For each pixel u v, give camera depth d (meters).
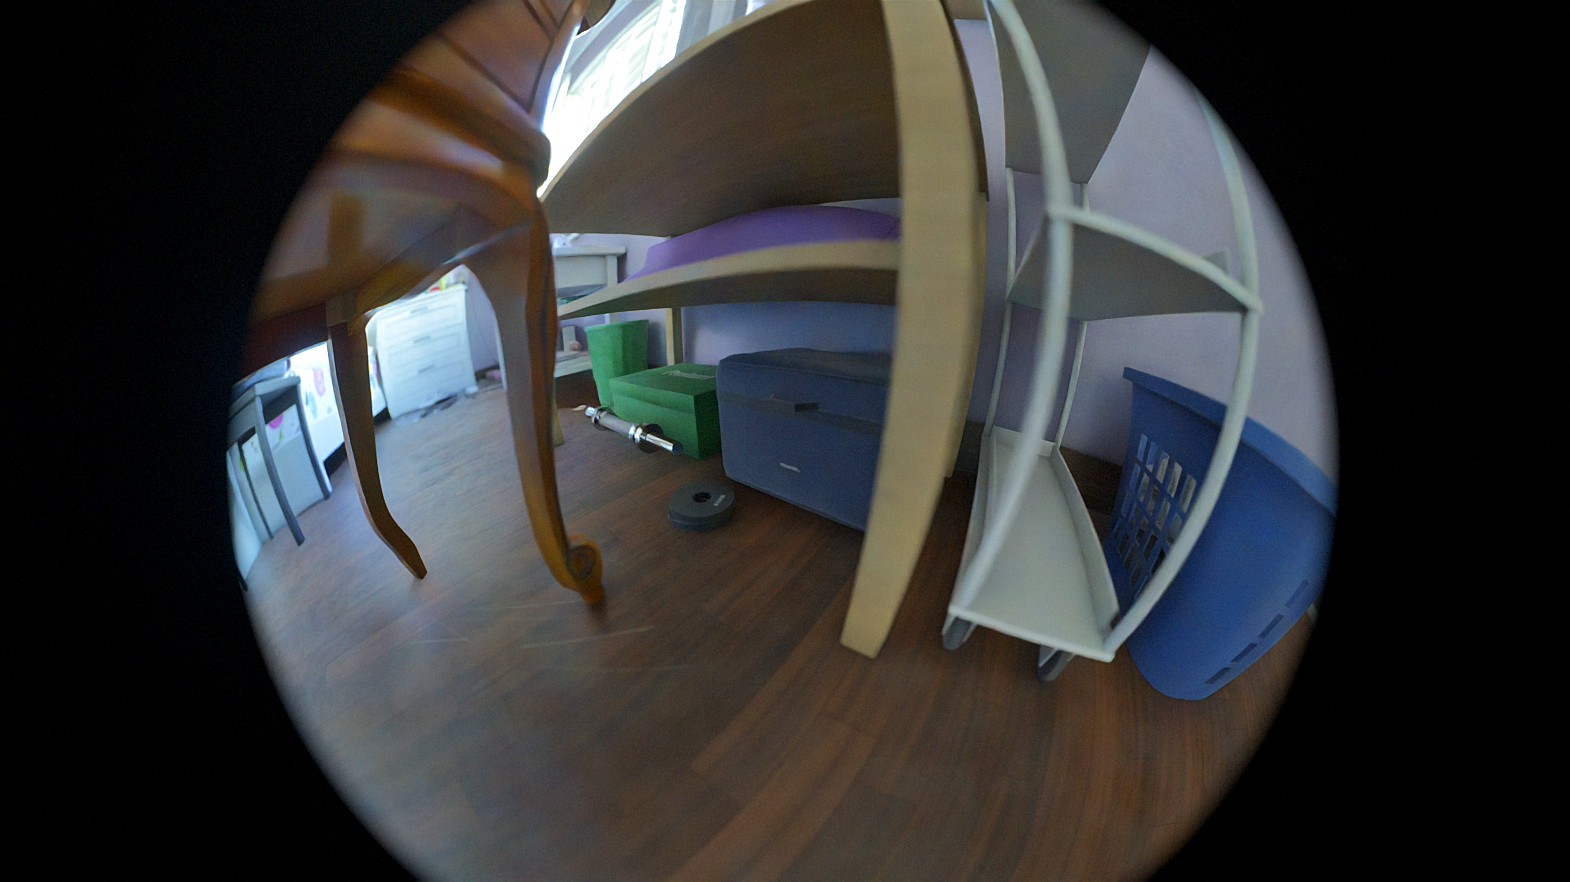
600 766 0.129
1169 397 0.150
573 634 0.231
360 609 0.122
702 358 0.871
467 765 0.077
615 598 0.280
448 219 0.103
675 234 0.688
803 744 0.166
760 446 0.421
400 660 0.115
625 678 0.203
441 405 1.210
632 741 0.154
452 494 0.409
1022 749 0.128
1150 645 0.130
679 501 0.407
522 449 0.190
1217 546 0.074
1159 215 0.142
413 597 0.191
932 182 0.096
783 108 0.190
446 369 1.396
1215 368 0.163
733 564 0.340
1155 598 0.090
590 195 0.341
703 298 0.450
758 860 0.084
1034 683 0.178
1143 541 0.197
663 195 0.413
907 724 0.174
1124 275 0.096
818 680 0.216
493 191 0.074
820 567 0.338
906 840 0.089
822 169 0.341
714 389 0.553
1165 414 0.172
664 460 0.569
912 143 0.091
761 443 0.417
